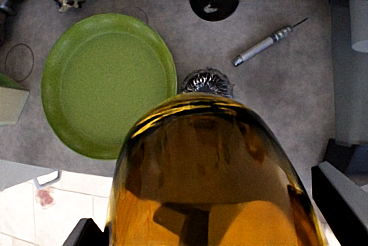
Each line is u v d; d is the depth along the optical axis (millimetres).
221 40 294
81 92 320
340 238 52
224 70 297
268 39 276
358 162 213
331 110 281
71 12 320
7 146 352
